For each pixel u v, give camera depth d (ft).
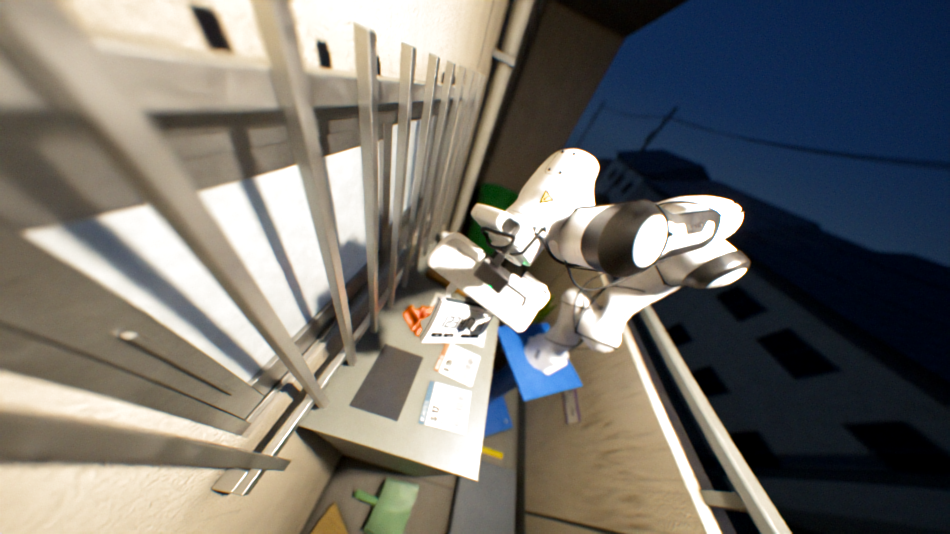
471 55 2.295
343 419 1.619
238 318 0.964
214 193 0.713
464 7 1.721
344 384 1.767
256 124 0.683
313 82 0.615
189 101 0.414
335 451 3.262
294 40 0.490
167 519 0.929
